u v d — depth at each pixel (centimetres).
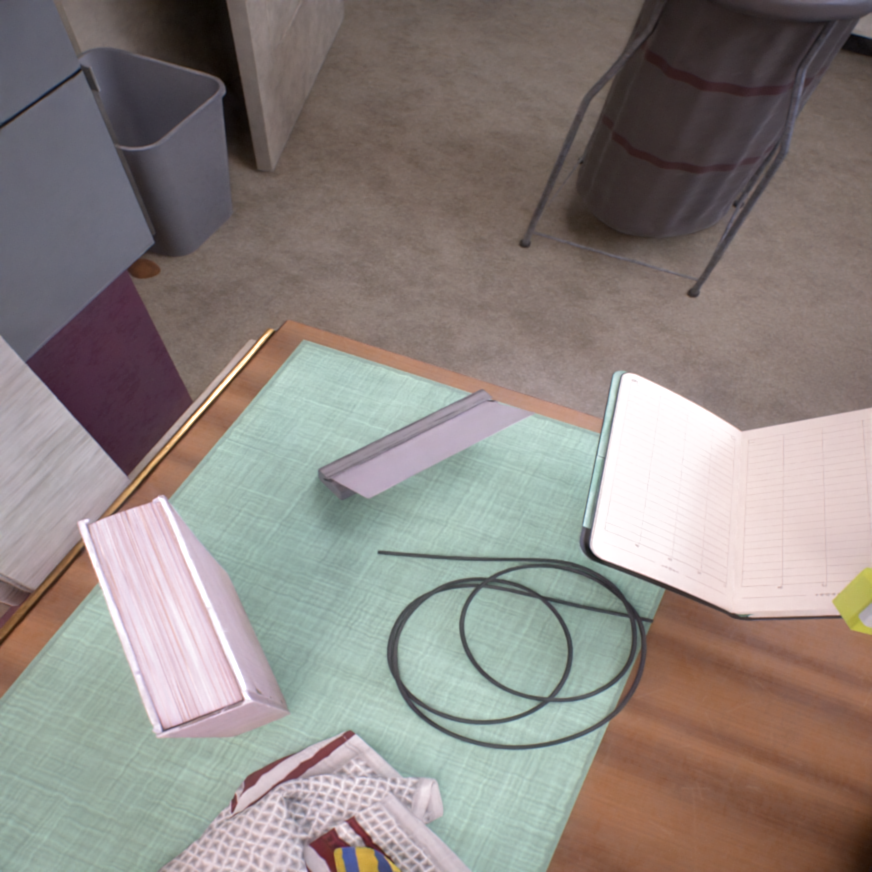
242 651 39.5
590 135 222.6
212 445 62.5
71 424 48.5
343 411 64.8
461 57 237.7
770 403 177.5
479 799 50.2
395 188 205.7
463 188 207.5
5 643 53.4
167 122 178.2
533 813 50.0
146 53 186.6
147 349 106.5
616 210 181.9
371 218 199.3
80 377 95.5
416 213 201.4
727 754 52.9
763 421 174.8
